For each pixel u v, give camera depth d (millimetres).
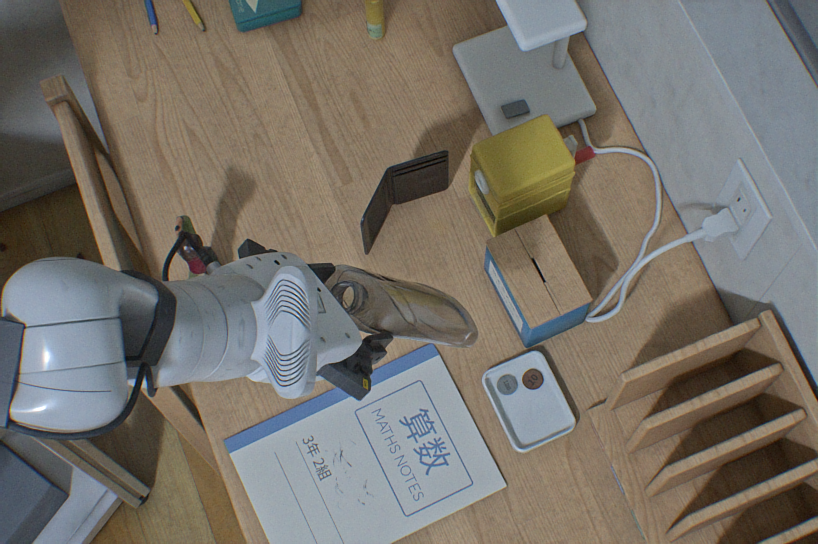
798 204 1059
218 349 810
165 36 1526
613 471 1326
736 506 1180
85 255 2198
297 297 828
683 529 1208
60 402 692
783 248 1180
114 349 715
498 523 1314
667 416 1210
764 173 1159
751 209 1204
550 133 1331
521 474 1332
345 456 1336
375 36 1511
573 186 1448
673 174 1404
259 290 864
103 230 1361
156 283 769
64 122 1408
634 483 1315
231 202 1446
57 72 1920
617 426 1337
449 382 1363
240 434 1346
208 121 1484
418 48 1514
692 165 1335
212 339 802
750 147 1168
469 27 1524
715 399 1216
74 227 2217
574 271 1324
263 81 1501
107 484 1828
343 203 1444
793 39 1110
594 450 1340
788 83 1100
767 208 1177
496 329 1389
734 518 1300
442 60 1508
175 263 1421
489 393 1349
